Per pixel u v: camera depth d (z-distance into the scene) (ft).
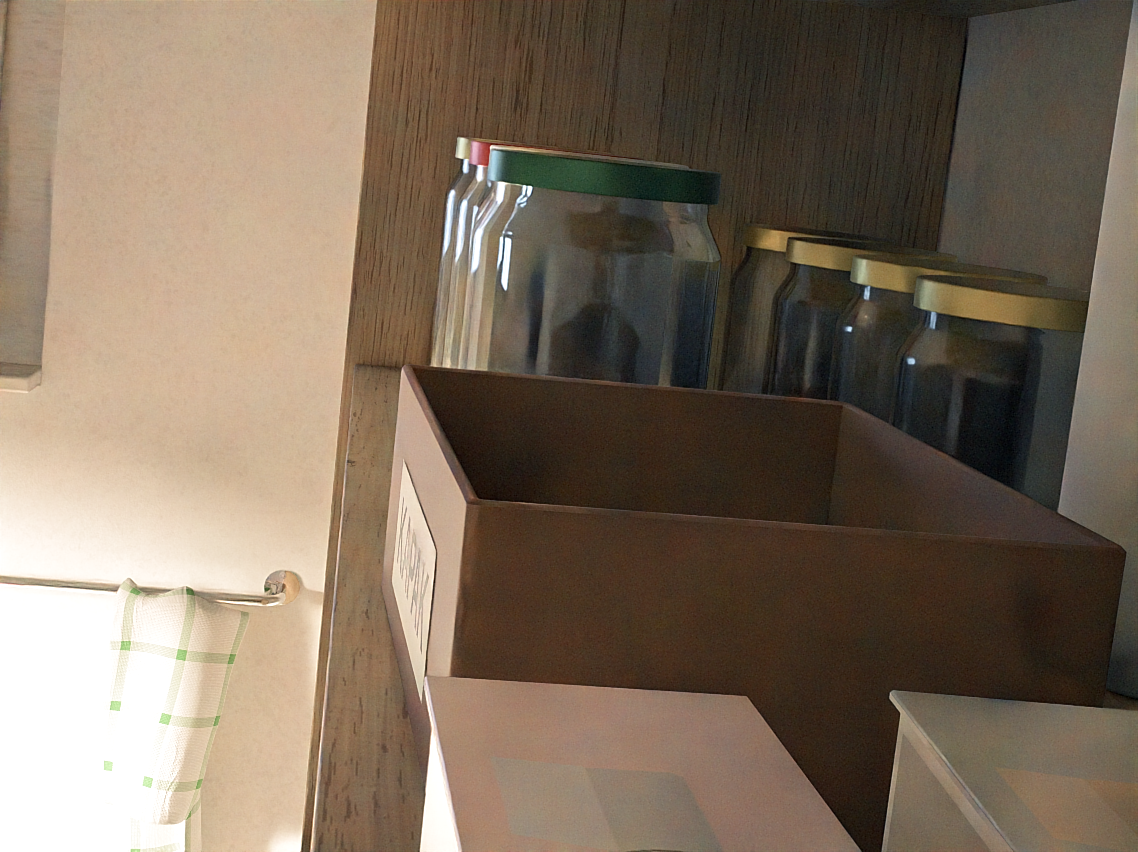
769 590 1.261
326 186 5.342
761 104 3.562
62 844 5.568
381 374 3.449
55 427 5.373
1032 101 3.204
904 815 1.036
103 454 5.398
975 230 3.443
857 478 1.859
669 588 1.250
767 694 1.273
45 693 5.491
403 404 1.793
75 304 5.324
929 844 0.984
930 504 1.656
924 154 3.609
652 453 1.903
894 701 1.059
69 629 5.469
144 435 5.402
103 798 5.326
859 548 1.266
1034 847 0.842
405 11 3.469
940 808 0.971
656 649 1.255
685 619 1.255
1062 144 3.047
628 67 3.526
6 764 5.513
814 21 3.547
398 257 3.539
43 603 5.449
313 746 3.673
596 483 1.899
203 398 5.402
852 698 1.283
